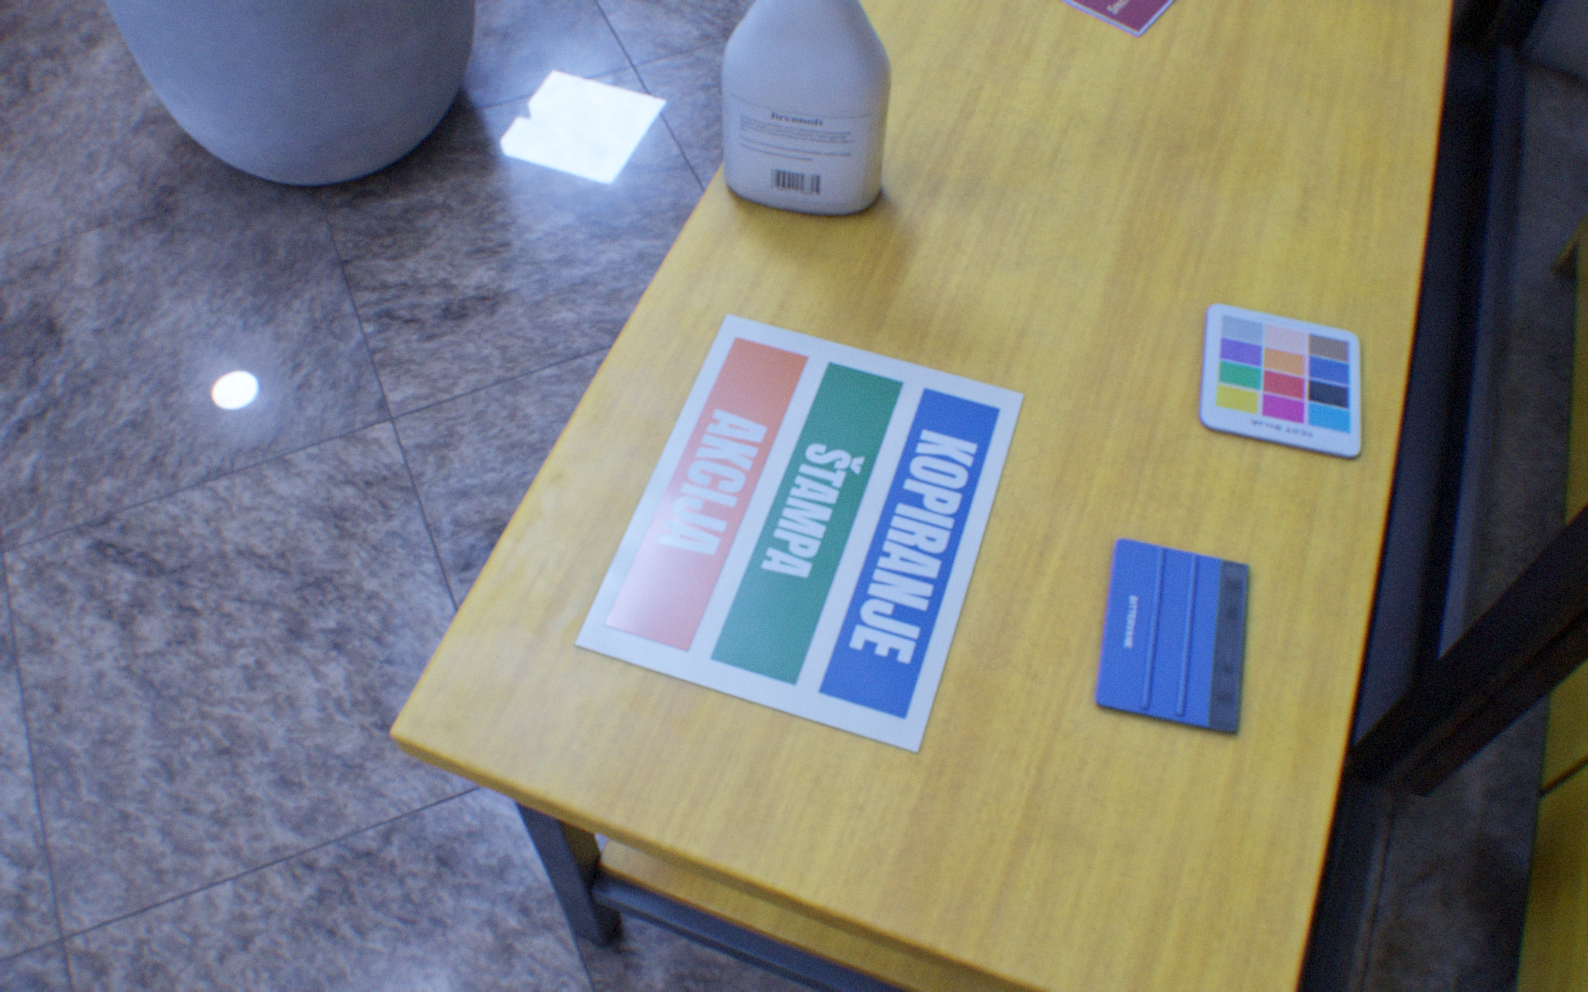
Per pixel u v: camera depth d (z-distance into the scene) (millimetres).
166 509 1269
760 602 702
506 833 1103
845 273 826
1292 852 631
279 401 1339
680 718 668
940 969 882
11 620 1201
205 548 1246
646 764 655
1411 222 859
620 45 1634
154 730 1146
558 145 1538
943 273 827
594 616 697
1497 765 1010
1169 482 746
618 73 1606
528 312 1403
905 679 679
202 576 1230
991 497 738
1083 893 621
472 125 1556
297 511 1269
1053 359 792
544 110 1570
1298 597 707
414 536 1256
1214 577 708
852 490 739
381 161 1479
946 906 618
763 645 688
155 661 1182
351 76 1326
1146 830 638
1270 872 626
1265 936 609
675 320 805
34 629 1197
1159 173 878
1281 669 684
